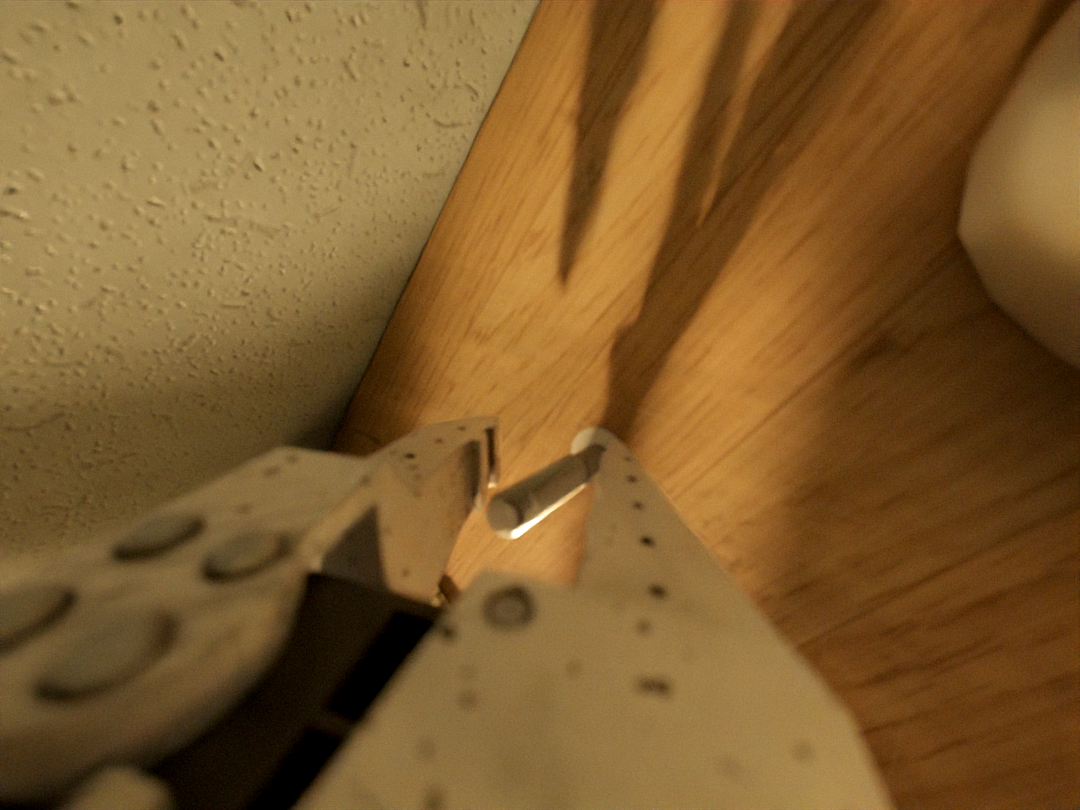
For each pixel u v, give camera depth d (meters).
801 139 0.081
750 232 0.087
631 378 0.105
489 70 0.114
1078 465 0.066
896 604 0.080
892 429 0.078
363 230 0.123
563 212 0.111
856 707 0.086
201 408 0.129
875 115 0.074
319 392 0.160
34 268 0.080
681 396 0.099
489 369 0.131
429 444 0.086
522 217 0.118
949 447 0.074
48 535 0.124
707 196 0.091
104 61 0.068
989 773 0.076
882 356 0.078
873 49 0.074
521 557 0.132
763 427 0.090
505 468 0.132
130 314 0.097
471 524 0.143
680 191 0.094
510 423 0.129
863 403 0.080
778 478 0.089
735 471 0.094
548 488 0.077
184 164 0.084
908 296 0.075
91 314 0.091
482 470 0.093
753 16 0.083
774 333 0.087
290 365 0.141
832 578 0.086
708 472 0.097
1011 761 0.074
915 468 0.077
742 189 0.087
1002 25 0.065
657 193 0.097
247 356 0.126
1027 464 0.069
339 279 0.129
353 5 0.084
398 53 0.096
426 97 0.107
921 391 0.075
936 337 0.073
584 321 0.111
